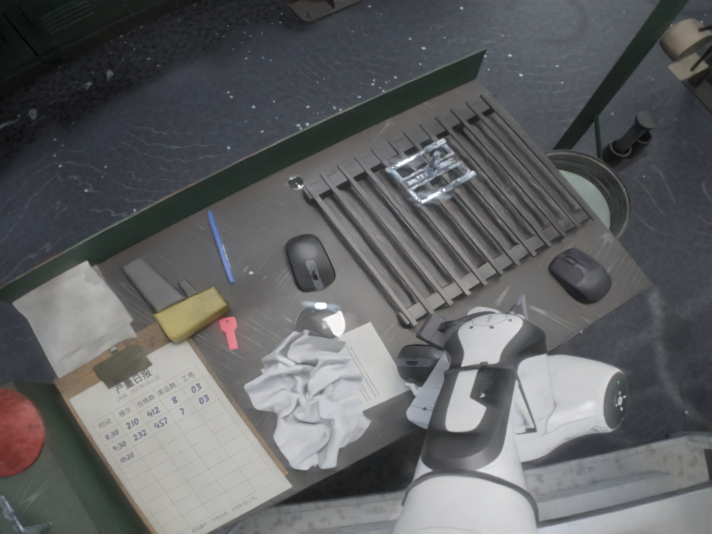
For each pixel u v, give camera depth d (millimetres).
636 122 1550
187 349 880
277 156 915
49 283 874
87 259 885
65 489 725
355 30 2002
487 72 1953
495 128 956
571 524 840
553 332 893
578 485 1424
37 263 1748
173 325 849
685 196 1824
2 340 1675
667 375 1653
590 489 1356
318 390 826
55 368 865
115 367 858
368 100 897
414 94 959
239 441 840
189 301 863
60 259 835
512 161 977
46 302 874
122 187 1823
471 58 935
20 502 718
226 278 916
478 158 978
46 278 864
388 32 2000
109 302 896
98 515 740
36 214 1797
